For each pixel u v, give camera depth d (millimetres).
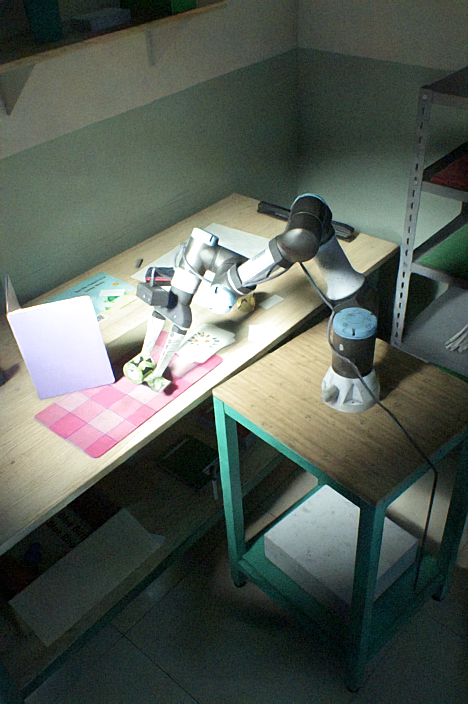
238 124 2337
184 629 1920
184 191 2263
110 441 1457
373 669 1798
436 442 1374
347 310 1402
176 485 2026
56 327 1474
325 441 1394
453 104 1699
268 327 1762
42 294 1982
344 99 2393
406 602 1781
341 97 2398
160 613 1964
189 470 2033
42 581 1611
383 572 1741
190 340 1727
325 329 1704
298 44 2405
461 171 1881
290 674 1801
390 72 2225
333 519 1881
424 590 1820
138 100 1973
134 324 1808
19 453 1449
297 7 2331
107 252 2109
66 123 1821
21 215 1826
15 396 1600
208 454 2081
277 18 2278
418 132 1800
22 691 1564
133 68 1916
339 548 1805
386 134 2352
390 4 2106
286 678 1793
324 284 1910
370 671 1794
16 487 1373
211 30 2079
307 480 2327
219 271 1450
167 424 1510
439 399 1475
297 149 2648
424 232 2450
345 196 2606
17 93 1600
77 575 1636
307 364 1597
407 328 2278
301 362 1605
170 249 2125
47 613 1569
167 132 2105
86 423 1507
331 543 1819
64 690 1801
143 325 1802
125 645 1893
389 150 2376
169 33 1851
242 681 1794
